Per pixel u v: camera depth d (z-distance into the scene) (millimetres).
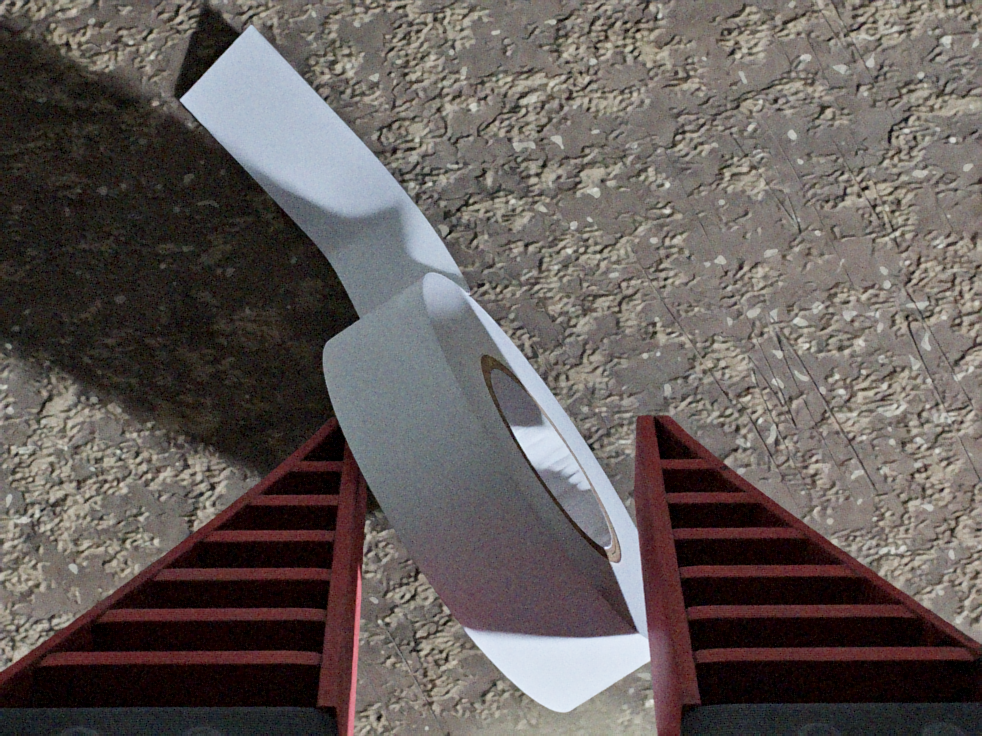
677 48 315
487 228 322
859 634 251
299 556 267
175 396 330
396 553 329
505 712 330
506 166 320
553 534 270
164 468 332
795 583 259
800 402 319
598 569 281
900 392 318
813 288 317
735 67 314
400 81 320
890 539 320
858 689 244
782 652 243
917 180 313
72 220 329
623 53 316
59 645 245
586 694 289
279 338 327
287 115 321
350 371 282
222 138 324
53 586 336
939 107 312
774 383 319
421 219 318
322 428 292
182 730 231
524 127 319
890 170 314
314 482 283
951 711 233
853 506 320
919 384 317
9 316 332
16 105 328
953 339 316
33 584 337
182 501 332
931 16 310
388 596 330
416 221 318
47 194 329
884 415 318
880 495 320
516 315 323
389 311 288
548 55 317
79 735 229
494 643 275
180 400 330
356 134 322
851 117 313
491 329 311
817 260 317
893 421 318
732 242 318
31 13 326
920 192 314
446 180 321
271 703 244
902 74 312
